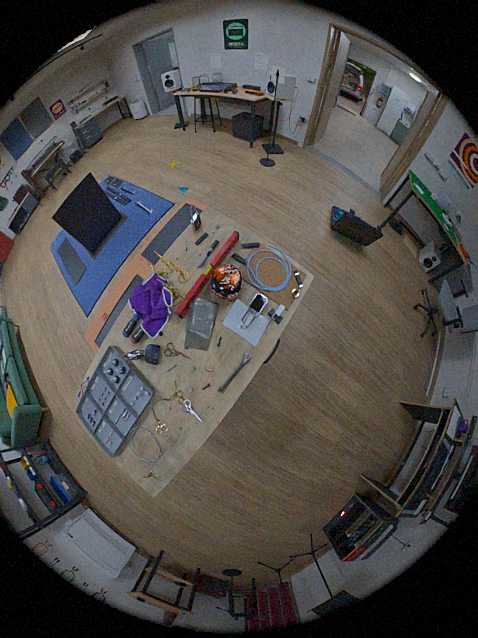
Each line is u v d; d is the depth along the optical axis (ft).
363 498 2.903
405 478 2.480
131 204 5.865
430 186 2.923
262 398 4.290
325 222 5.368
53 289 5.279
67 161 7.883
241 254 2.434
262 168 6.034
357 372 4.281
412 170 3.226
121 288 5.055
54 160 6.639
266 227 5.339
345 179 5.964
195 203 5.641
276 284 2.311
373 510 2.086
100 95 5.391
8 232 5.895
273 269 2.358
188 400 2.022
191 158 6.365
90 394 2.057
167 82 4.248
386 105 5.245
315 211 5.478
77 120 5.732
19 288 5.551
